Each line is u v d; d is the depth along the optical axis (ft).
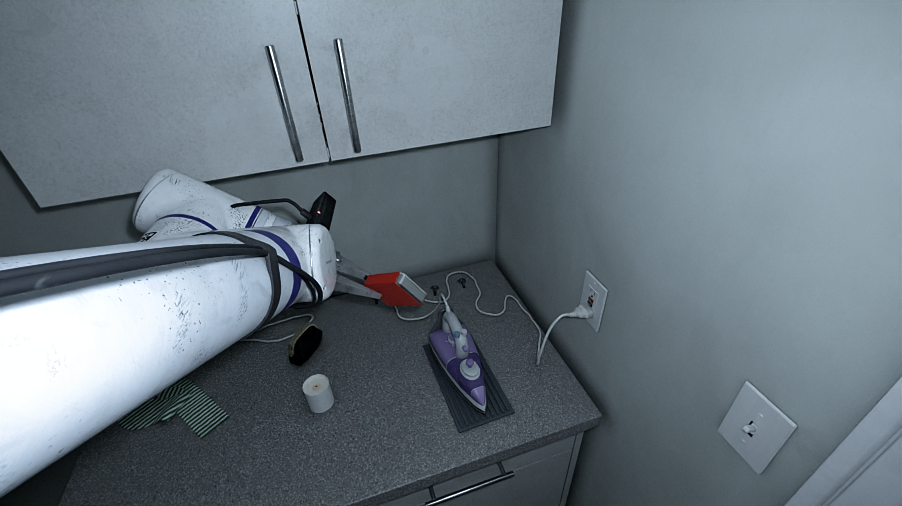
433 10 2.146
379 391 3.200
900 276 1.232
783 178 1.488
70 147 1.979
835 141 1.314
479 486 2.952
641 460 2.726
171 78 1.956
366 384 3.257
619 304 2.585
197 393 3.244
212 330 0.919
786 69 1.403
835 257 1.385
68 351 0.565
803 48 1.342
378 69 2.216
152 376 0.737
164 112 2.020
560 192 2.965
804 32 1.330
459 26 2.226
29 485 4.271
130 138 2.035
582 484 3.685
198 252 0.765
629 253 2.387
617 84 2.184
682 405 2.242
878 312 1.303
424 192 3.862
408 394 3.167
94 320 0.620
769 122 1.492
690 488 2.326
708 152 1.755
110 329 0.640
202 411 3.111
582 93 2.481
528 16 2.310
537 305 3.772
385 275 2.284
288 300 1.433
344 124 2.315
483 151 3.823
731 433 1.943
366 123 2.350
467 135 2.582
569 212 2.909
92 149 2.010
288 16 1.967
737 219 1.694
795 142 1.425
